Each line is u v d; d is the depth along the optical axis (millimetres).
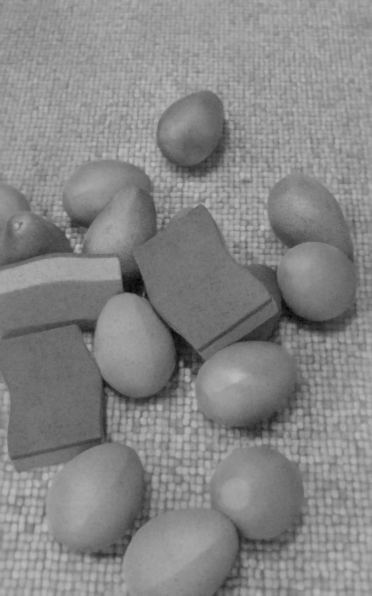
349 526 563
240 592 539
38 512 574
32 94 834
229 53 865
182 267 603
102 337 599
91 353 650
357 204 736
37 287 605
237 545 509
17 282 606
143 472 556
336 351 646
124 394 608
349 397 622
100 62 861
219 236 604
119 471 533
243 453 529
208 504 575
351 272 626
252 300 574
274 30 886
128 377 591
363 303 672
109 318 600
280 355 587
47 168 771
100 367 604
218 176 760
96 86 839
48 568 551
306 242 668
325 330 658
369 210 732
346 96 821
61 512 520
